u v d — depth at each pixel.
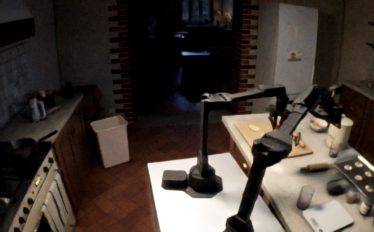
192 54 6.420
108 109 3.592
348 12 3.355
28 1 2.117
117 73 3.403
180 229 0.929
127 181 2.589
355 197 0.971
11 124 1.785
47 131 1.697
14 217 0.933
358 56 3.307
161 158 3.017
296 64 2.974
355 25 3.250
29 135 1.626
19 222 0.976
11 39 1.108
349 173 1.207
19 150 1.416
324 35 3.599
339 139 1.413
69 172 1.936
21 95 2.105
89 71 3.332
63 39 3.093
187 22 11.139
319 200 1.045
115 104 3.578
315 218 0.919
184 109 4.418
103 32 3.157
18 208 0.995
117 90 3.497
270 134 0.752
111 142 2.719
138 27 10.236
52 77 2.995
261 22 3.233
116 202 2.274
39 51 2.548
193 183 1.137
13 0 1.138
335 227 0.849
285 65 2.959
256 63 3.563
